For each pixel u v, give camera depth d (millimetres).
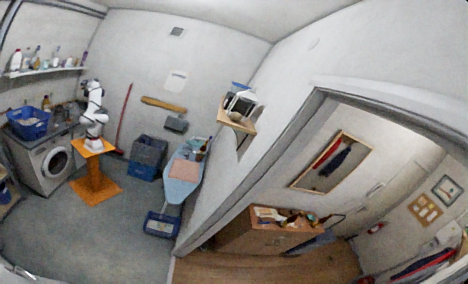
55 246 712
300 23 803
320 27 605
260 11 817
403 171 1320
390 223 1696
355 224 1932
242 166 792
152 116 1978
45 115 968
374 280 1045
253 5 746
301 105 524
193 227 1059
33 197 990
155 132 2097
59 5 476
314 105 517
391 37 211
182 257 1295
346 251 1909
